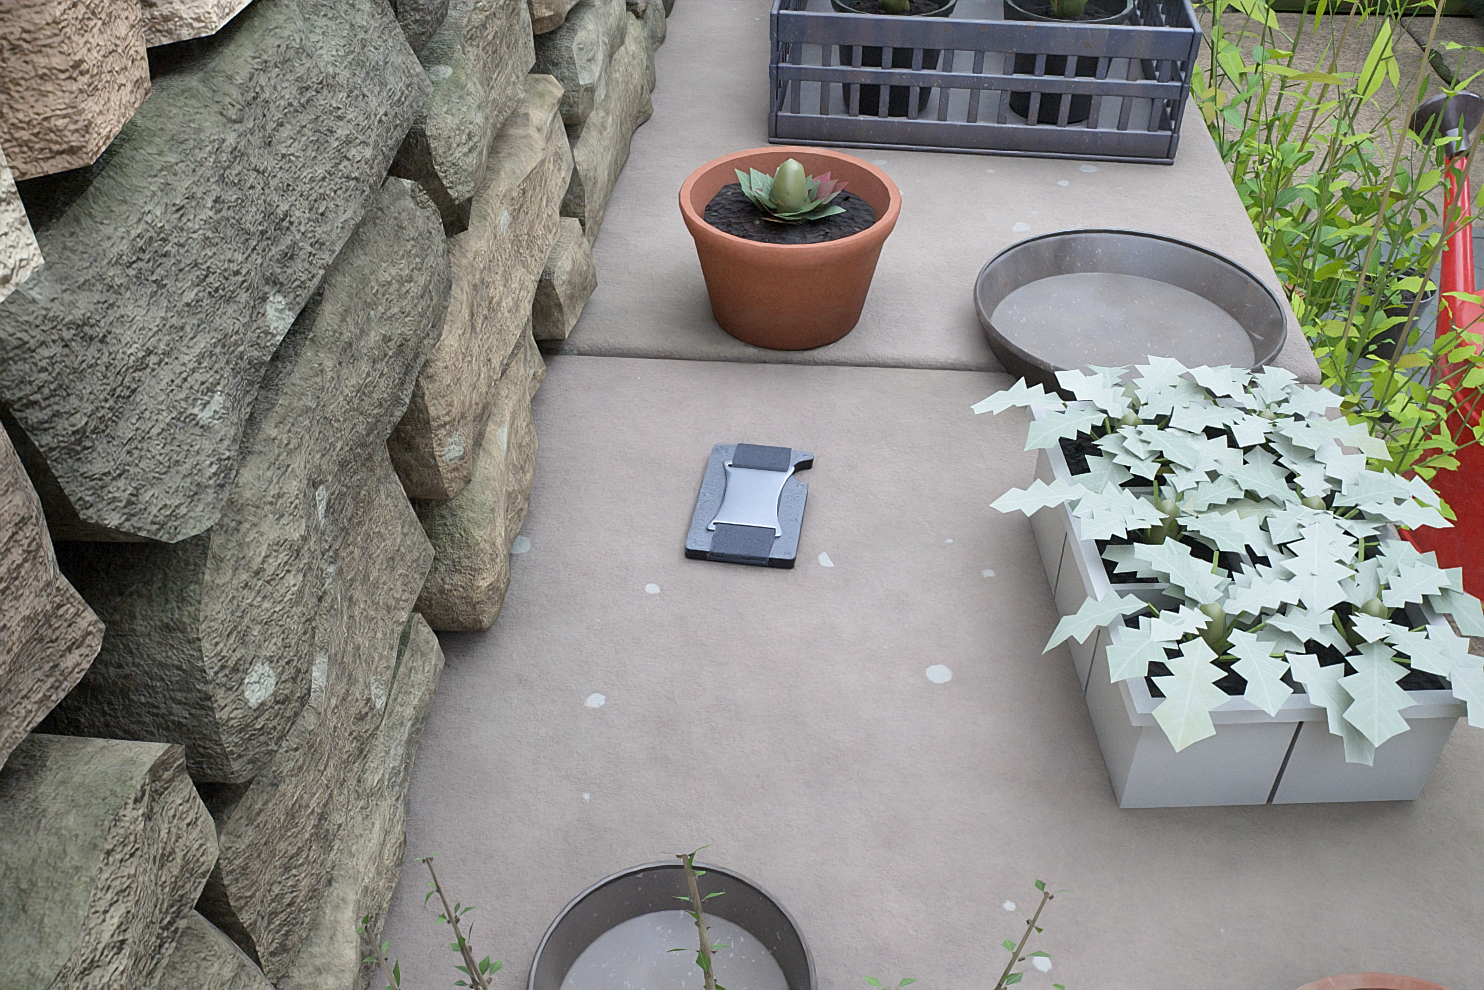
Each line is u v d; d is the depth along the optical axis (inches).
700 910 13.06
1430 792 21.72
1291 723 20.29
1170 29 36.77
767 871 20.54
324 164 15.08
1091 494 22.28
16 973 10.31
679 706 23.10
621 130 38.73
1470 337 37.05
